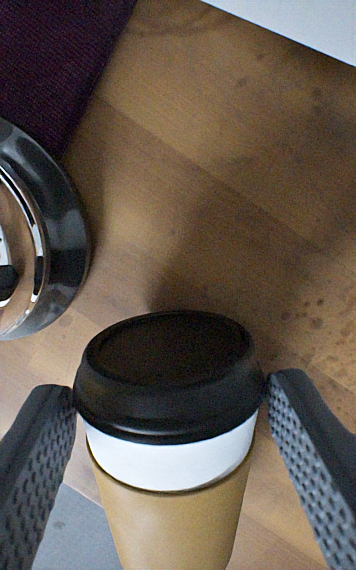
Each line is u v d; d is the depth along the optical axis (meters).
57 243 0.127
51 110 0.131
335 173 0.125
